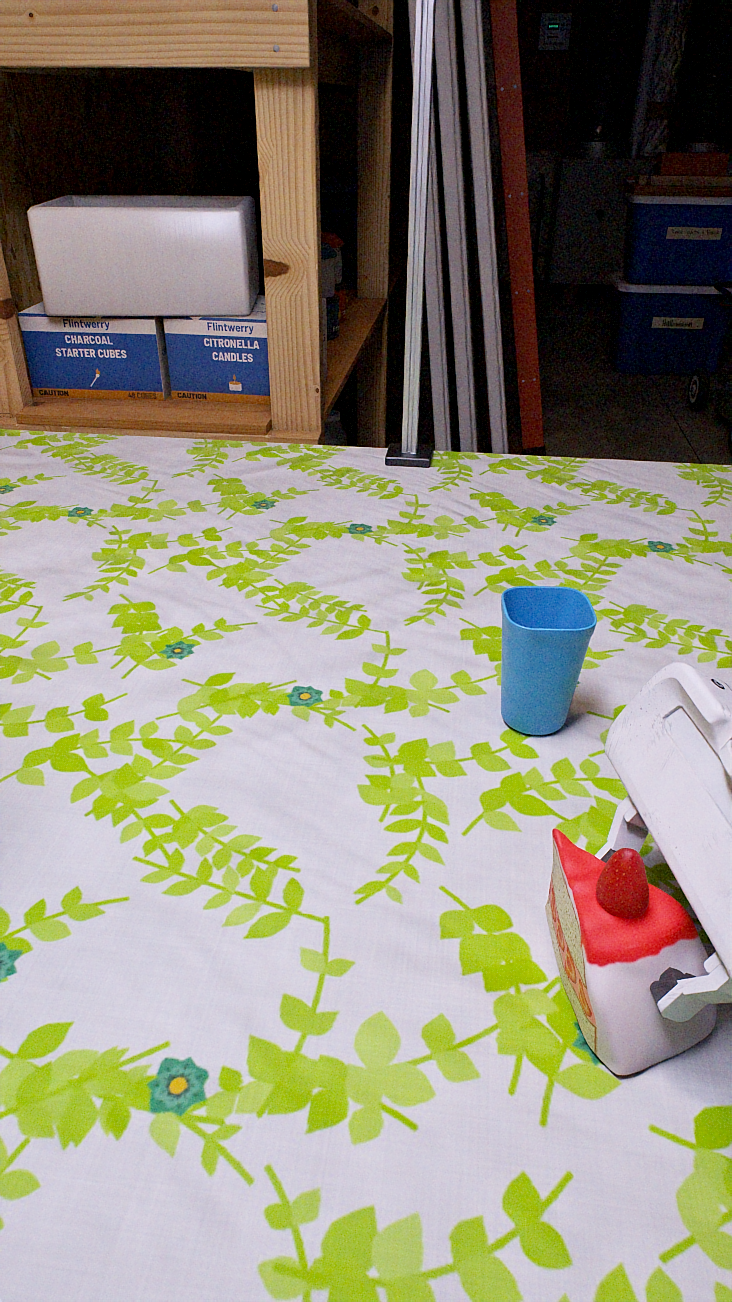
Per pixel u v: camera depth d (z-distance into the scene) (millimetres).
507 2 2588
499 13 2604
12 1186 376
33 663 729
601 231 5524
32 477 1094
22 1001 454
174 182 2377
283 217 1332
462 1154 389
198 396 1588
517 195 2833
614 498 1046
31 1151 389
